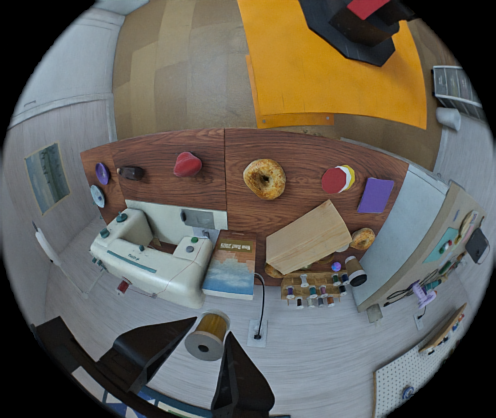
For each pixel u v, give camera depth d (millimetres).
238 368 51
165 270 252
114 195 418
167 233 471
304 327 423
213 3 365
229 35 563
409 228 282
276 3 92
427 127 571
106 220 515
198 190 366
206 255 310
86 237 671
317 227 303
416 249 237
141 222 407
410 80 109
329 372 237
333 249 306
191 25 491
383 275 357
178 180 356
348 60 141
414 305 331
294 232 347
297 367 283
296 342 373
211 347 70
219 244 369
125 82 719
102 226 807
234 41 592
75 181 636
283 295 486
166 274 245
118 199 425
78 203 686
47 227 357
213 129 283
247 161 314
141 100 830
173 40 559
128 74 679
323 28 109
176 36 540
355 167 285
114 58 541
